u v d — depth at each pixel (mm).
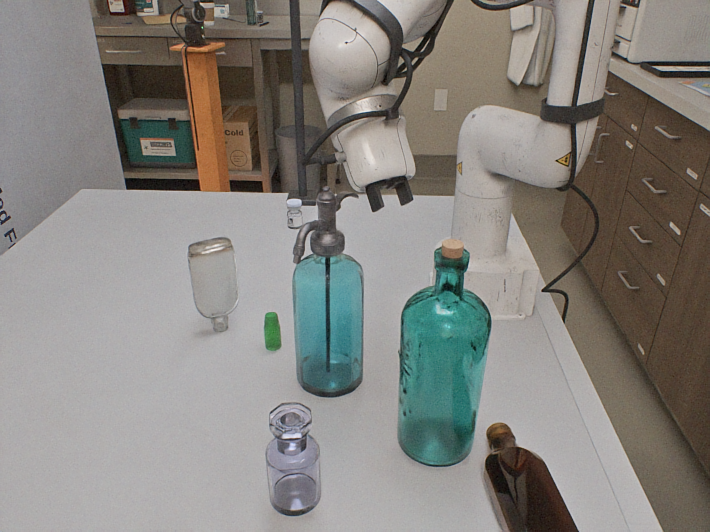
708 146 1511
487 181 781
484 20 3099
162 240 1070
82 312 864
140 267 982
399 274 964
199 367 754
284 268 981
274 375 740
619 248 2045
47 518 559
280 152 3094
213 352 781
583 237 2407
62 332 820
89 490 587
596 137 2296
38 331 822
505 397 707
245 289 922
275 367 754
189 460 620
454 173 3505
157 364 759
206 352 781
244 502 574
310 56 552
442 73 3236
